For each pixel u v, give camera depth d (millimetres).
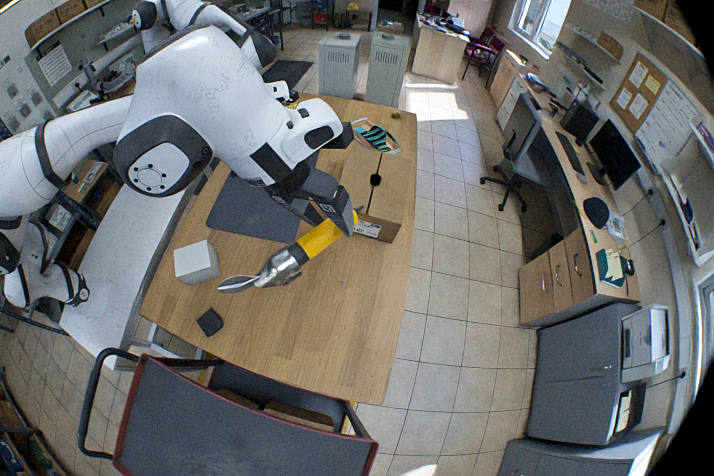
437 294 1418
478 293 1400
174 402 476
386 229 660
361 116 1050
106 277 668
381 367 534
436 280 1468
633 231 701
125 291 648
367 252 704
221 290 358
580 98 1189
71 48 911
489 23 3140
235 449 421
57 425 676
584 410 457
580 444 356
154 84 146
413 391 1110
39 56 668
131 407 443
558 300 919
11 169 122
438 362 1190
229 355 549
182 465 369
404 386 1131
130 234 764
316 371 533
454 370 1151
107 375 1056
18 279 283
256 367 536
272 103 218
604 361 498
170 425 435
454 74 2763
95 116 216
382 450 925
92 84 1214
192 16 451
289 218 763
